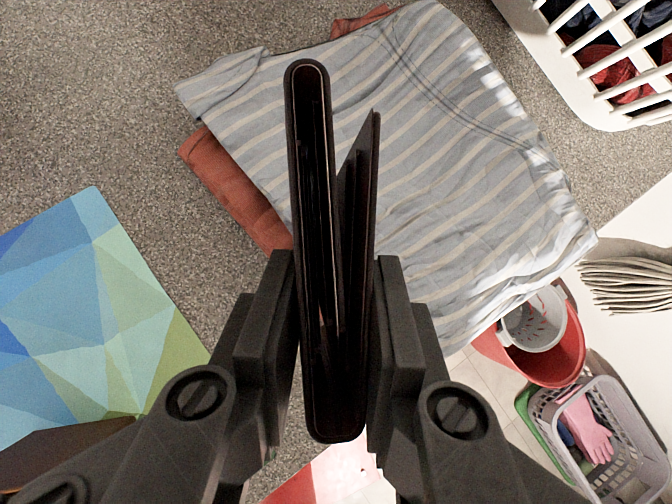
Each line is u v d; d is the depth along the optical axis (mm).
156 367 319
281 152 301
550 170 314
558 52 368
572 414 1224
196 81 315
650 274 780
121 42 344
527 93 400
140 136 338
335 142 326
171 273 330
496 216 300
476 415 55
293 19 370
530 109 399
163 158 339
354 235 93
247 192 310
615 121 374
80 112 332
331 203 76
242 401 59
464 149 329
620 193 404
